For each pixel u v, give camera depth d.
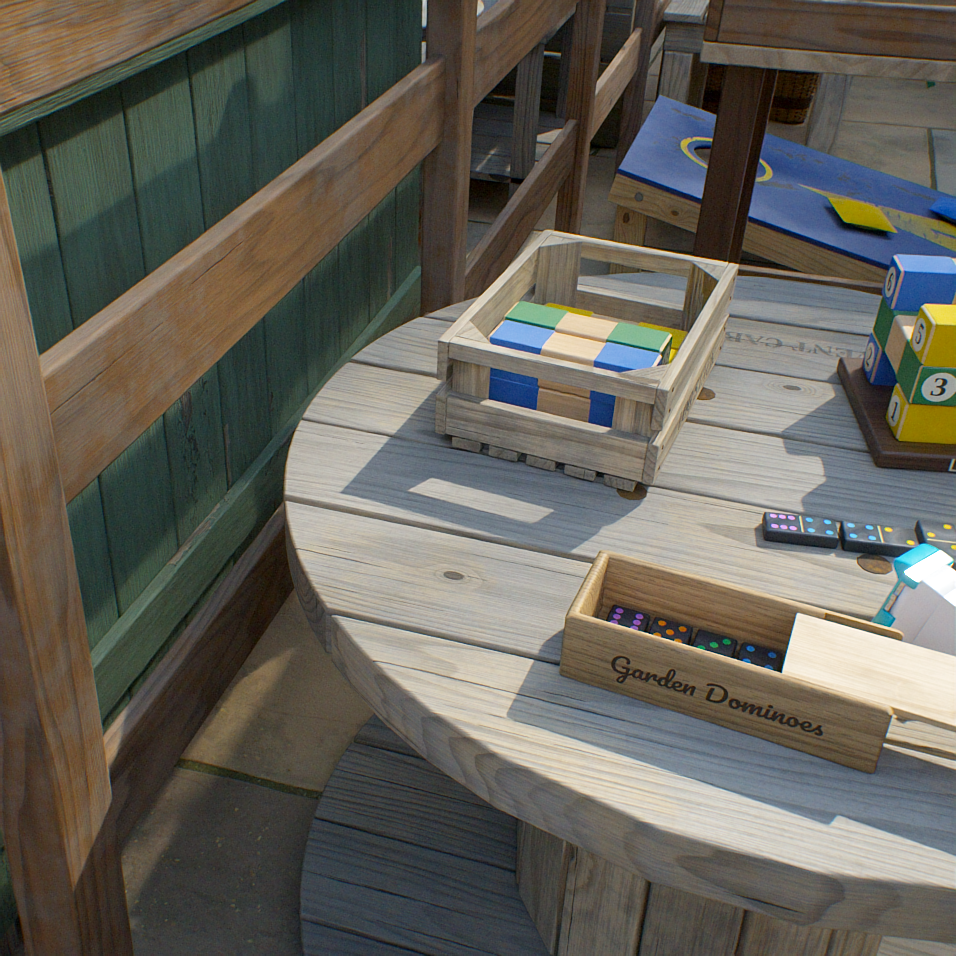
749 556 0.862
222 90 1.163
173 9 0.763
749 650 0.750
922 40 1.288
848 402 1.064
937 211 2.632
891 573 0.854
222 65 1.154
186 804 1.340
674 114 2.767
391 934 1.159
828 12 1.297
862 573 0.852
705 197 1.461
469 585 0.819
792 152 2.768
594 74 2.222
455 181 1.424
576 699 0.729
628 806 0.662
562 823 0.687
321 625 0.811
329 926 1.173
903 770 0.697
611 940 1.066
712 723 0.718
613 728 0.710
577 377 0.889
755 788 0.678
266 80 1.253
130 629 1.152
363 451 0.958
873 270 2.374
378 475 0.929
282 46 1.277
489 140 3.043
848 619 0.731
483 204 2.977
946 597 0.748
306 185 1.019
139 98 1.022
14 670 0.710
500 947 1.153
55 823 0.782
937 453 0.965
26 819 0.785
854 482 0.955
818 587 0.836
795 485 0.947
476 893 1.201
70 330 0.982
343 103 1.475
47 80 0.651
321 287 1.515
